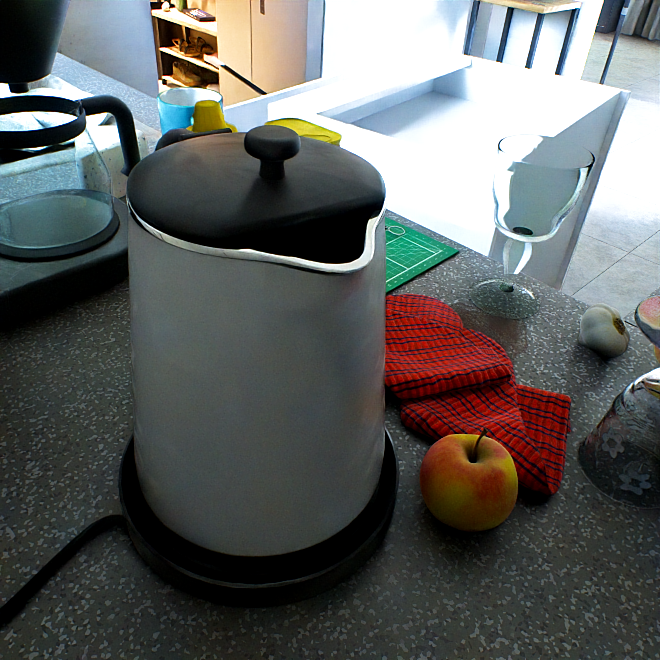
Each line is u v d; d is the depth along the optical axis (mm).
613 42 3058
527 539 383
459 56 1813
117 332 526
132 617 330
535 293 615
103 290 576
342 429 298
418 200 1225
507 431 429
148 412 303
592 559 374
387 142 1207
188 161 273
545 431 451
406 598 347
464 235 1196
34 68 487
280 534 319
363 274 260
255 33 2477
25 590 332
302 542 328
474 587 355
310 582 332
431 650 325
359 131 1236
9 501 384
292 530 319
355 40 2217
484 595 351
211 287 244
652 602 354
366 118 1648
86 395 463
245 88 2711
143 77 2734
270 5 2299
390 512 368
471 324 566
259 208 245
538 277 1731
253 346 256
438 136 1565
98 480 401
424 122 1649
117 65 2626
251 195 250
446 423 438
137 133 724
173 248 243
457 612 342
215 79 4017
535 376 511
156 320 267
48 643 316
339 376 278
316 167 275
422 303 577
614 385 507
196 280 244
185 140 304
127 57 2640
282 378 266
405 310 570
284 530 318
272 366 262
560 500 409
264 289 241
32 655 311
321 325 256
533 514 399
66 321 535
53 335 518
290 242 369
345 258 355
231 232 235
